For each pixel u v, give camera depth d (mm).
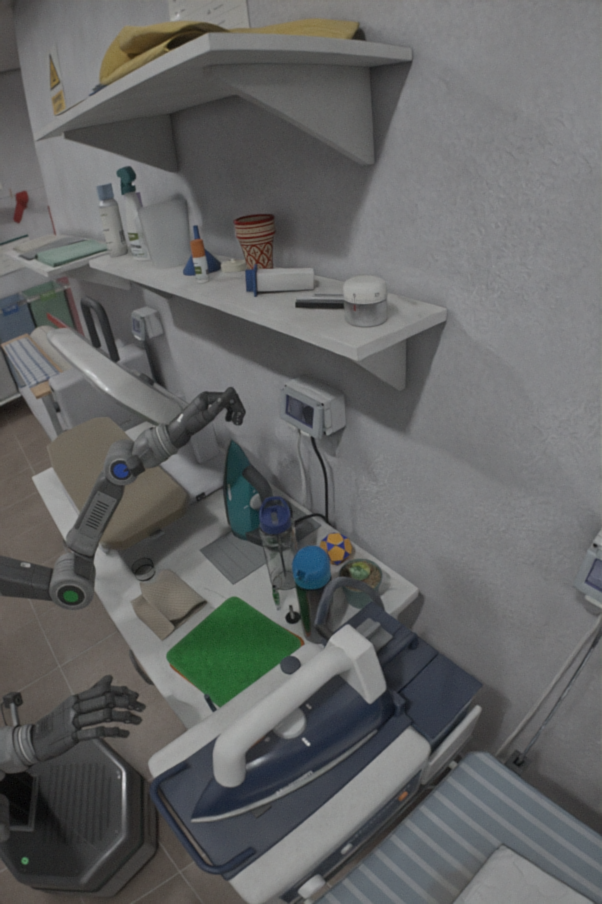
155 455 837
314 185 810
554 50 417
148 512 1130
